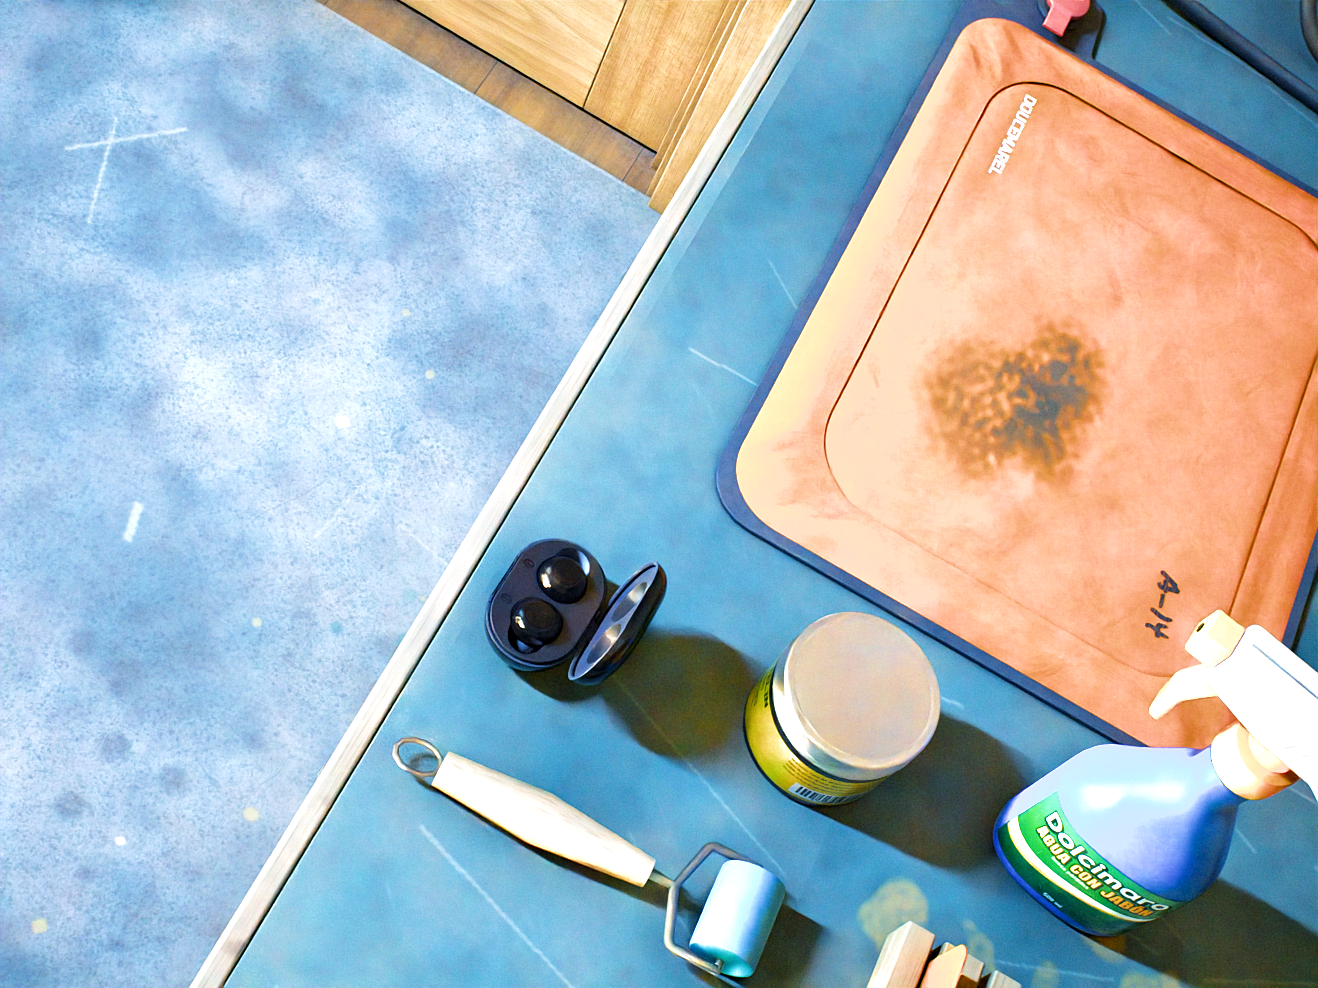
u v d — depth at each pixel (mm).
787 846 895
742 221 1047
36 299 1857
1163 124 1158
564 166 2108
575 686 899
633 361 987
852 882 897
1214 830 816
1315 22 1216
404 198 2030
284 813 1710
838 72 1114
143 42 2020
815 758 861
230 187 1974
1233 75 1208
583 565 910
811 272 1045
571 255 2060
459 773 845
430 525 1873
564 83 2123
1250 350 1102
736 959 835
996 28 1155
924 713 875
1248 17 1235
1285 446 1080
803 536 965
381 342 1946
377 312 1960
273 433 1868
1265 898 957
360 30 2108
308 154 2019
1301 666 744
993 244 1082
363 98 2070
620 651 847
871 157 1093
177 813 1683
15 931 1604
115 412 1830
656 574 866
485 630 880
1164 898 856
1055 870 886
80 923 1621
